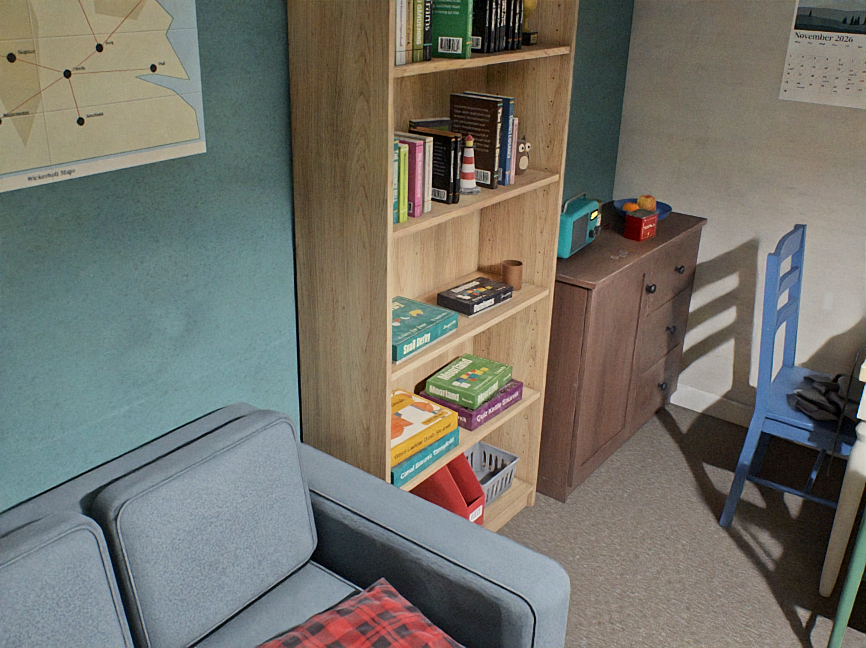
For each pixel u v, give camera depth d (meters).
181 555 1.617
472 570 1.722
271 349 2.123
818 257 3.099
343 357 2.096
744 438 3.373
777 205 3.132
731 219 3.251
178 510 1.606
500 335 2.776
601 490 3.019
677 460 3.212
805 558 2.697
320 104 1.891
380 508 1.884
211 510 1.661
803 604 2.502
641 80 3.301
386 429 2.081
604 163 3.379
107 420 1.779
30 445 1.648
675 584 2.571
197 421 1.896
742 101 3.096
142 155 1.681
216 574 1.694
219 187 1.859
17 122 1.465
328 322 2.091
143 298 1.773
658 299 3.108
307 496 1.927
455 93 2.284
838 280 3.080
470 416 2.487
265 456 1.779
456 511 2.600
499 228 2.652
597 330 2.746
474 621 1.738
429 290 2.564
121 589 1.578
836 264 3.068
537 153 2.490
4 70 1.424
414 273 2.479
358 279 1.983
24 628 1.385
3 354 1.555
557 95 2.396
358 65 1.792
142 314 1.782
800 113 2.989
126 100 1.622
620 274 2.727
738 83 3.086
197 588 1.660
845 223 3.008
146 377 1.833
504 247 2.662
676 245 3.114
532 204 2.553
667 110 3.275
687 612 2.461
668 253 3.068
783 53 2.964
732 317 3.366
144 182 1.702
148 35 1.623
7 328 1.549
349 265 1.987
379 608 1.682
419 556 1.792
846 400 2.412
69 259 1.613
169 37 1.661
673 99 3.248
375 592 1.749
